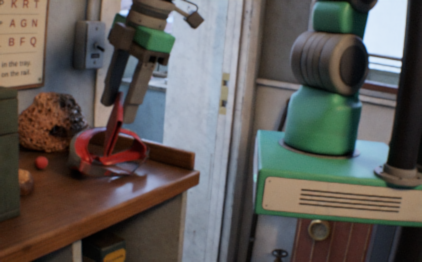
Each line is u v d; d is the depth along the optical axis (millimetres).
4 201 584
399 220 752
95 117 1182
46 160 803
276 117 2002
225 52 1927
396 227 877
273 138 966
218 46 2028
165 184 801
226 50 1923
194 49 2090
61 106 897
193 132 2156
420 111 717
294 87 1917
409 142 728
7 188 586
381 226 976
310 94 892
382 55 3829
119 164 882
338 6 834
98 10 1124
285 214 768
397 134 737
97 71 1157
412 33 698
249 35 1863
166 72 3736
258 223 2118
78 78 1113
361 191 747
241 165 2015
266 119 2026
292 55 895
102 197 715
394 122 745
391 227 907
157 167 886
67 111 898
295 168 771
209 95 2086
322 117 848
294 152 870
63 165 844
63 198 693
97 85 1166
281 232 2067
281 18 1930
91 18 1080
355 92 867
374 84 1772
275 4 1933
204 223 2200
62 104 899
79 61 1072
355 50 835
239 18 1857
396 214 749
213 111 2088
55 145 898
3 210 584
